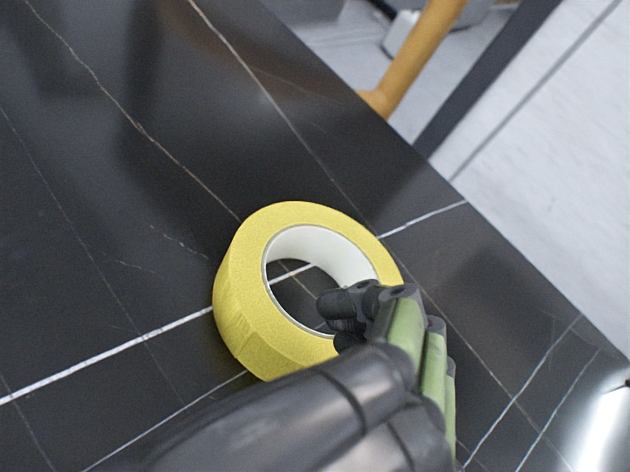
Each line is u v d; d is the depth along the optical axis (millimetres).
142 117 339
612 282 887
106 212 279
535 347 374
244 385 251
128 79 357
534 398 339
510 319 381
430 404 121
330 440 98
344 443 100
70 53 347
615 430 356
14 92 302
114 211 281
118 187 293
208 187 326
